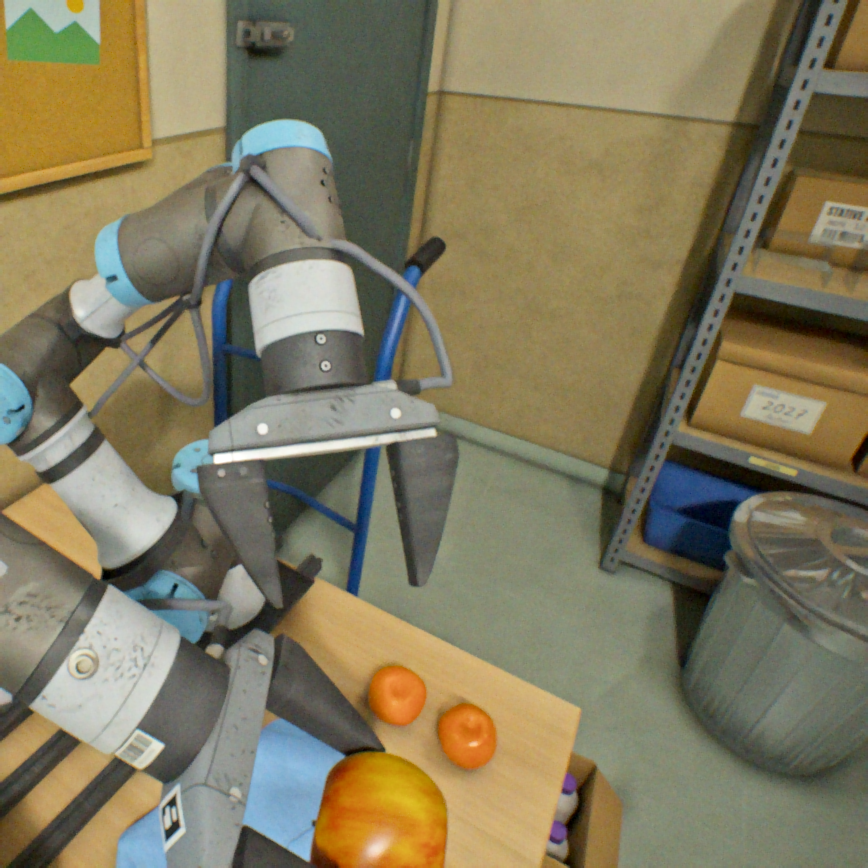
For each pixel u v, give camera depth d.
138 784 0.593
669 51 1.549
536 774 0.604
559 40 1.683
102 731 0.255
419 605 1.694
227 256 0.384
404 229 1.981
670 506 1.895
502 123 1.861
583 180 1.795
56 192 0.858
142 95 0.909
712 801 1.233
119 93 0.880
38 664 0.253
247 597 0.724
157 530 0.550
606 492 2.115
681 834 1.179
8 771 0.599
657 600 1.703
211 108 1.071
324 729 0.328
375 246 1.857
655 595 1.718
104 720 0.253
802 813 1.206
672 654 1.548
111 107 0.876
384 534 1.934
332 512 1.130
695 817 1.206
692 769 1.292
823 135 1.436
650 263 1.779
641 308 1.842
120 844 0.527
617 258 1.826
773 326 1.503
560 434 2.156
